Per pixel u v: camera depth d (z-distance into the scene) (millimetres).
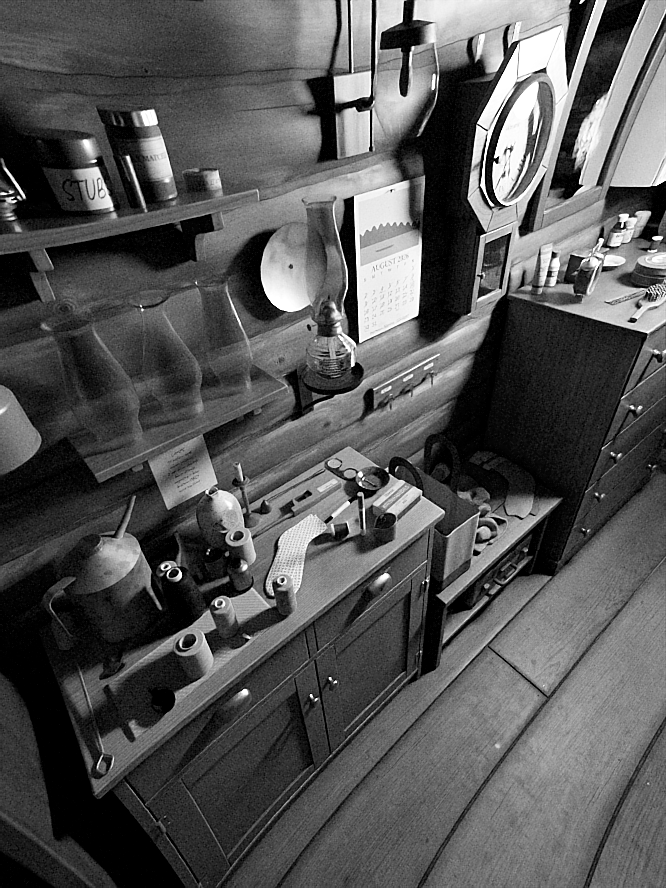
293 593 1000
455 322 1563
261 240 986
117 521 1067
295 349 1169
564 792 1541
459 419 1881
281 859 1456
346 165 1048
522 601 2021
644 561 2144
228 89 846
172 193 740
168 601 986
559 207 1593
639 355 1454
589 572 2113
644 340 1423
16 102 702
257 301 1041
